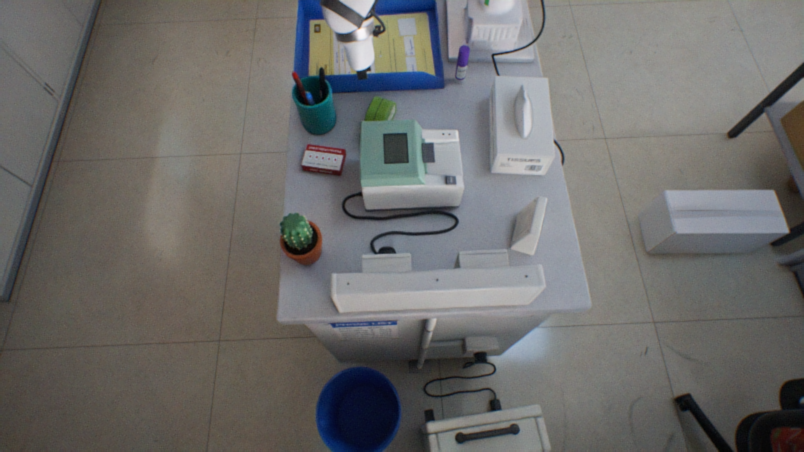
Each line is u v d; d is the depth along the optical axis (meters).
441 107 1.057
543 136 0.933
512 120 0.950
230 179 1.958
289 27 2.306
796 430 0.931
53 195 1.941
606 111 2.068
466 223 0.939
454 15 1.151
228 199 1.920
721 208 1.634
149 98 2.140
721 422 1.548
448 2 1.169
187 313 1.728
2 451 1.548
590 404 1.578
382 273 0.779
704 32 2.248
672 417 1.557
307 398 1.600
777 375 1.606
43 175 1.957
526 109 0.910
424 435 1.352
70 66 2.098
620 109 2.072
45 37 1.950
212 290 1.763
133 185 1.954
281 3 2.375
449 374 1.625
